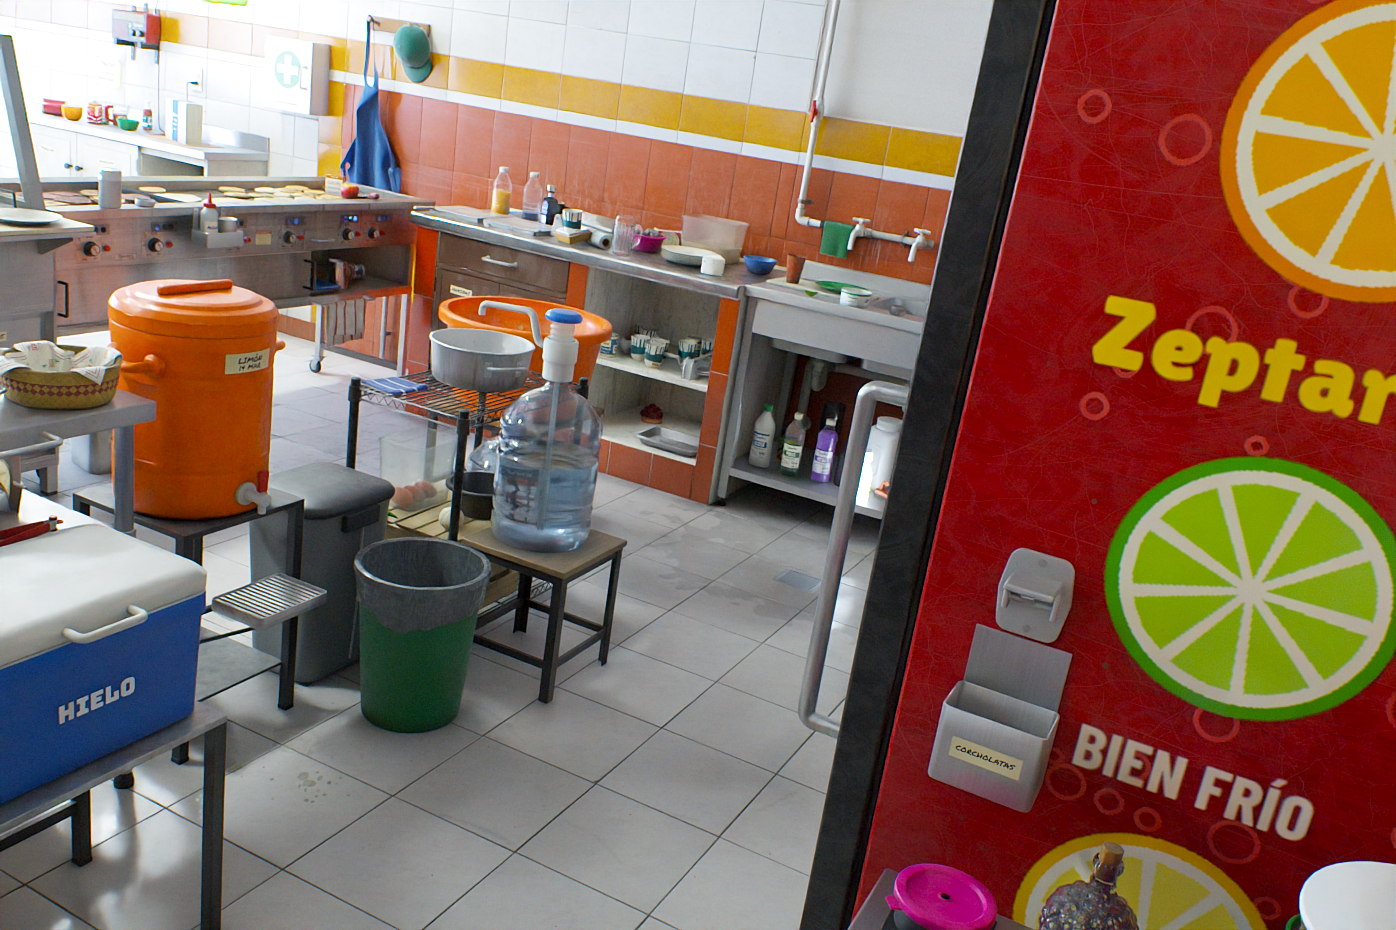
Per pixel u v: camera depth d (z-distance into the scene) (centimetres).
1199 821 119.5
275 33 609.4
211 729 206.3
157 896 228.5
